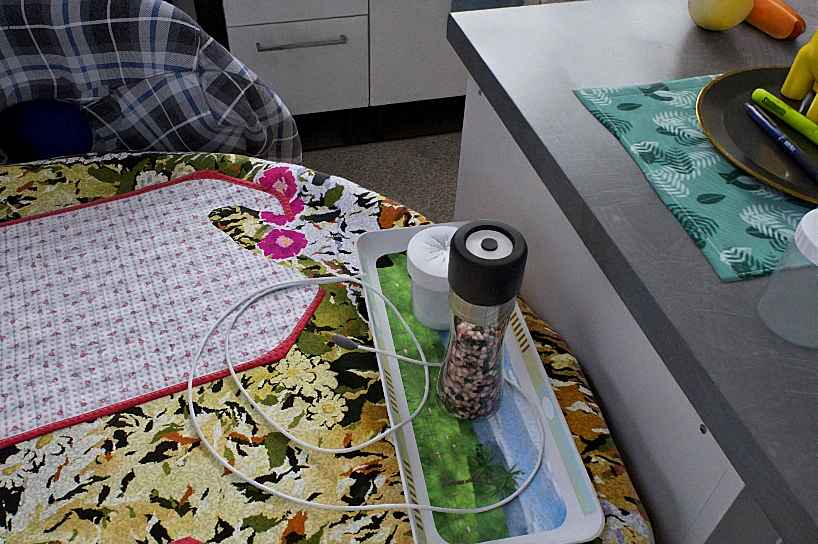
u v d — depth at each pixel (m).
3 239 0.805
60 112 0.993
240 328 0.719
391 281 0.769
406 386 0.669
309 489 0.594
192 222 0.835
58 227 0.822
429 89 2.155
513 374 0.682
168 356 0.690
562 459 0.610
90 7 0.886
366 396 0.664
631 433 0.675
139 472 0.601
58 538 0.558
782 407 0.481
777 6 0.882
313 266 0.786
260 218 0.841
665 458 0.622
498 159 0.898
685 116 0.746
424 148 2.279
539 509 0.582
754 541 0.613
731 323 0.536
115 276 0.767
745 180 0.667
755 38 0.885
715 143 0.685
